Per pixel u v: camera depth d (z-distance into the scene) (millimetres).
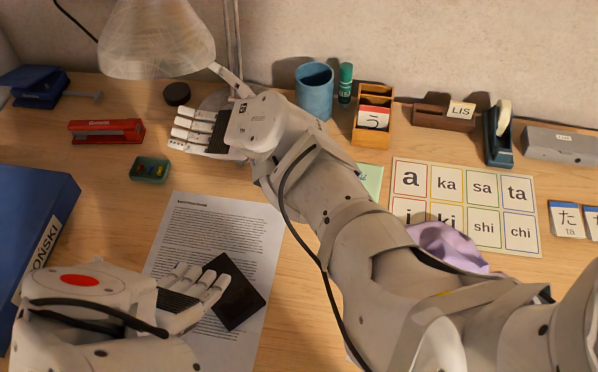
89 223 786
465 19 764
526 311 305
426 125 881
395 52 853
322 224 497
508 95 879
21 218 731
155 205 803
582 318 238
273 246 752
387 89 890
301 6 809
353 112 912
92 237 770
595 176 810
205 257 744
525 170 822
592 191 792
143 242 762
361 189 512
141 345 293
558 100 860
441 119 867
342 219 473
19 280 676
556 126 882
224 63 954
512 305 328
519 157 840
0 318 639
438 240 707
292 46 887
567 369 243
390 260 438
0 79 888
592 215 757
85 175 846
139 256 748
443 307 338
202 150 761
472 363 309
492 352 298
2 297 651
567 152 803
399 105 920
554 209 767
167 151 871
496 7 732
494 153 823
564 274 704
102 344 282
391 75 900
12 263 684
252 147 589
